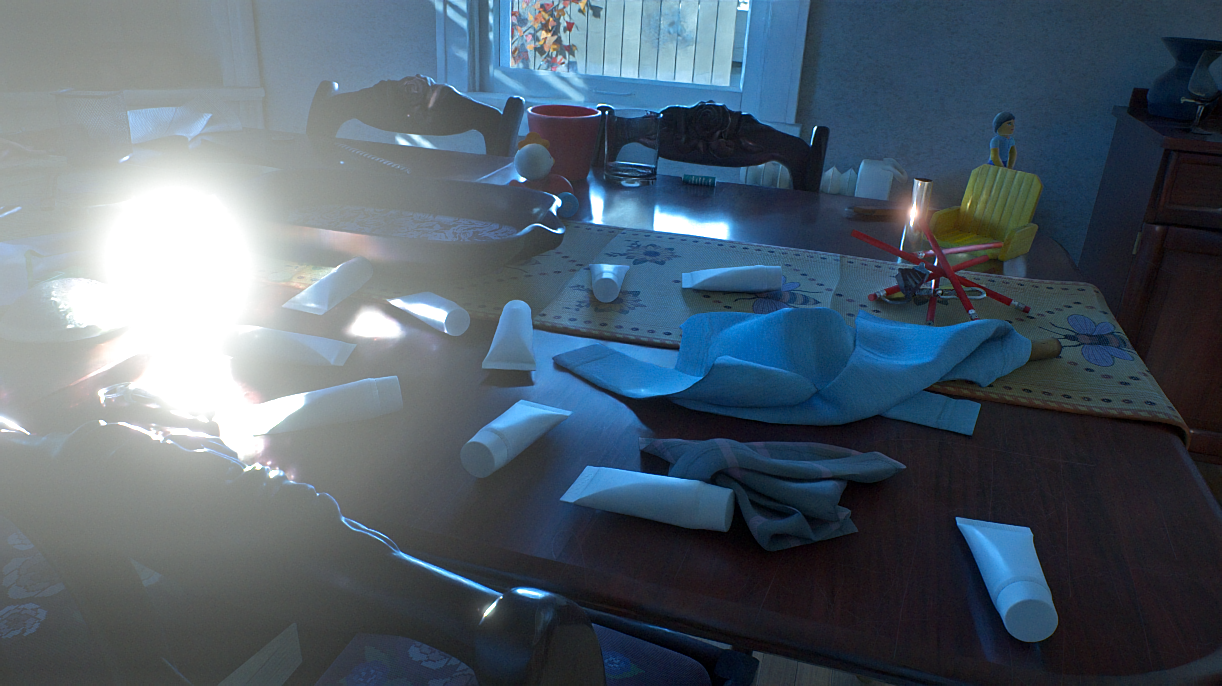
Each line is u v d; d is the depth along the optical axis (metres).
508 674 0.327
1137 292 1.823
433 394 0.664
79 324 0.707
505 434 0.563
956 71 2.202
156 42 2.765
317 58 2.703
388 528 0.510
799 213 1.195
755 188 1.315
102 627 0.583
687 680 0.829
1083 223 2.244
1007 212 1.087
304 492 0.382
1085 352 0.794
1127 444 0.642
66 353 0.698
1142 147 1.873
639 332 0.786
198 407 0.608
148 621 0.613
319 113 1.554
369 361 0.711
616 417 0.644
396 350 0.732
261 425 0.593
